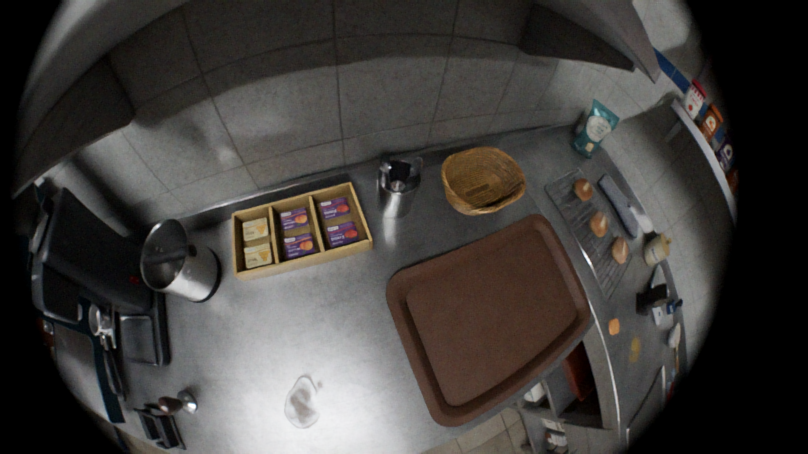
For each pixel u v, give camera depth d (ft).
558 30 0.807
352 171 1.622
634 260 1.267
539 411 1.545
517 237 1.507
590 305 1.120
